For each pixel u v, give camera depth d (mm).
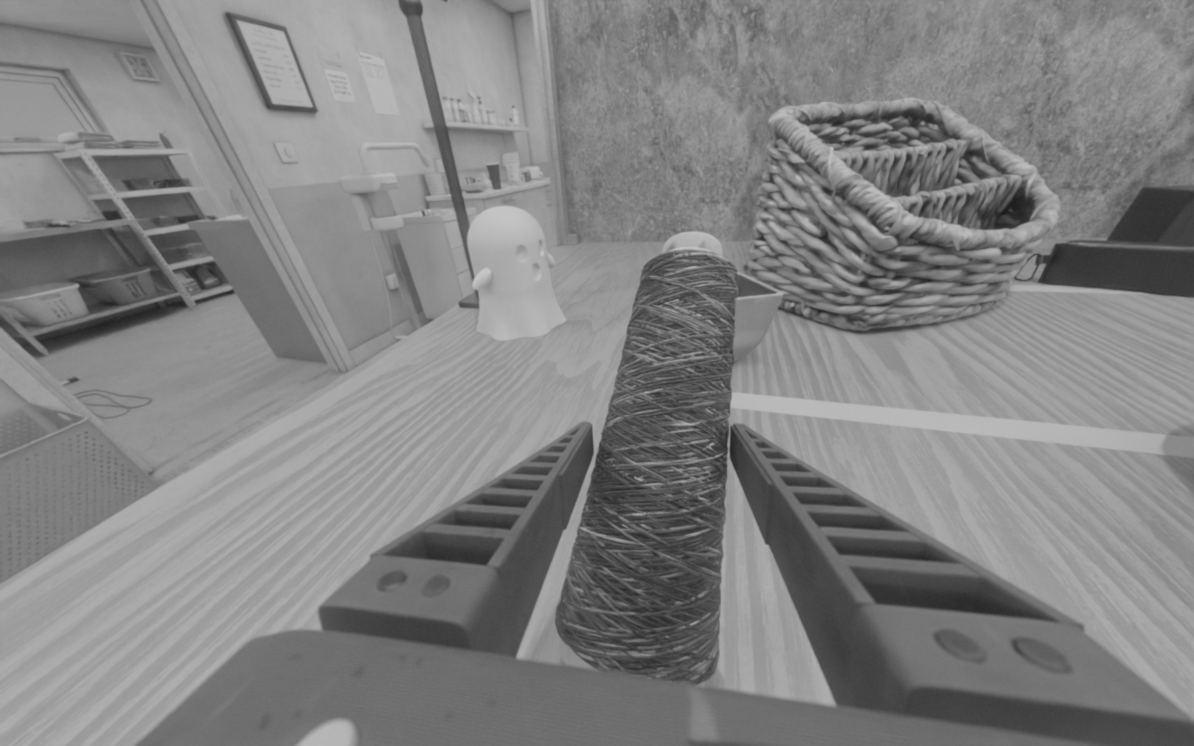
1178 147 649
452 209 2498
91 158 3006
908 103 542
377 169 2278
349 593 62
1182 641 173
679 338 139
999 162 519
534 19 788
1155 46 598
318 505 280
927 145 508
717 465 133
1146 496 239
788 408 342
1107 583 196
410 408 385
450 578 64
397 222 1937
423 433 347
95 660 198
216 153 1624
